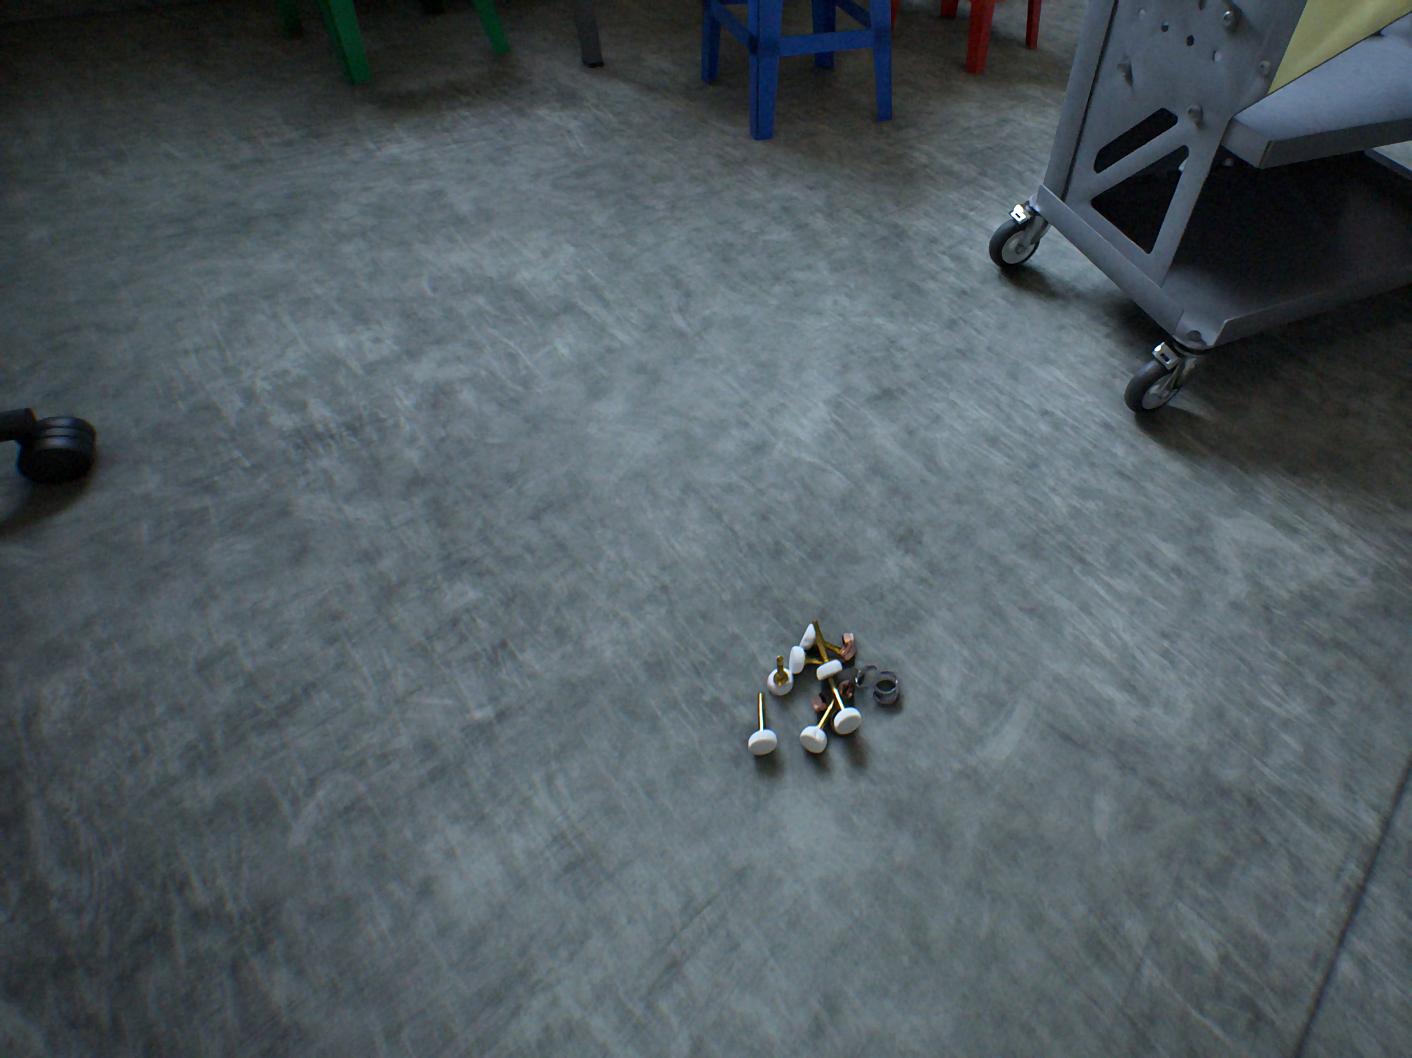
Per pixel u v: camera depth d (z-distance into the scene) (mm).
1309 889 626
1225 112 873
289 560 728
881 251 1254
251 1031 488
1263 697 748
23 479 756
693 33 1863
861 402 986
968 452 944
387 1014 502
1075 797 657
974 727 692
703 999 527
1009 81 1887
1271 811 669
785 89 1685
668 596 750
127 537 725
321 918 534
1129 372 1100
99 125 1239
